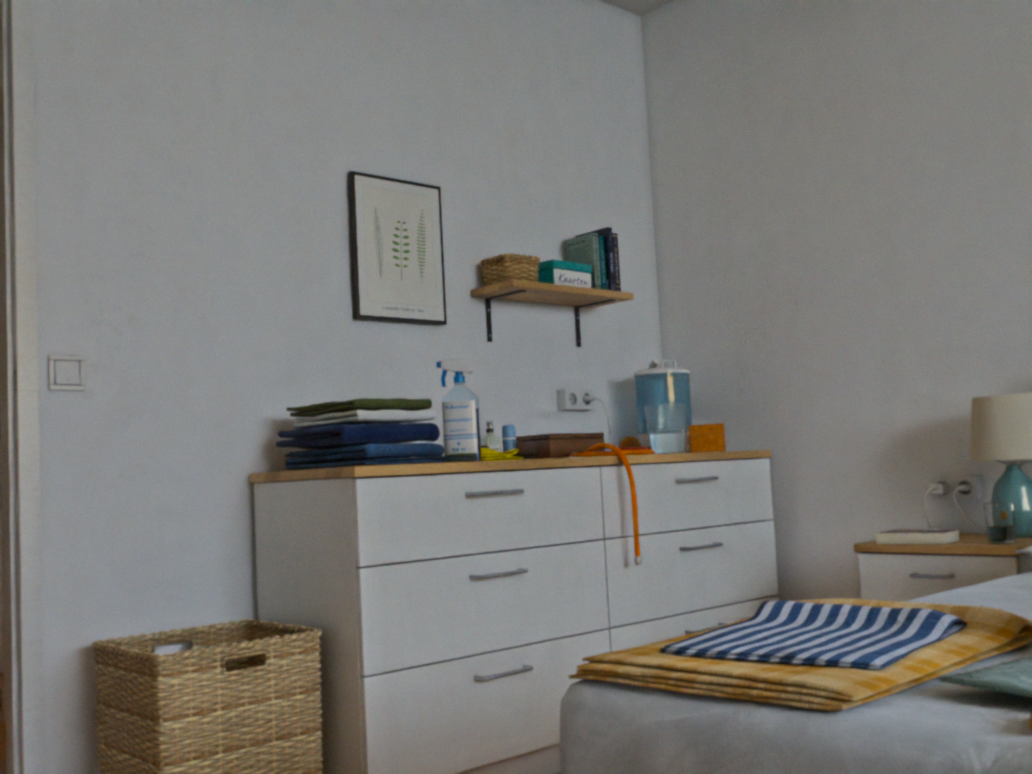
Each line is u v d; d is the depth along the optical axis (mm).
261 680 2305
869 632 1459
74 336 2501
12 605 2373
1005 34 3018
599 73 3839
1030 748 974
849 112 3375
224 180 2799
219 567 2691
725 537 3283
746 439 3646
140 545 2561
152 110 2682
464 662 2561
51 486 2435
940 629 1421
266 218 2872
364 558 2398
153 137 2678
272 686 2323
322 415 2634
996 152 3032
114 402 2550
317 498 2518
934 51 3172
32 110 2474
